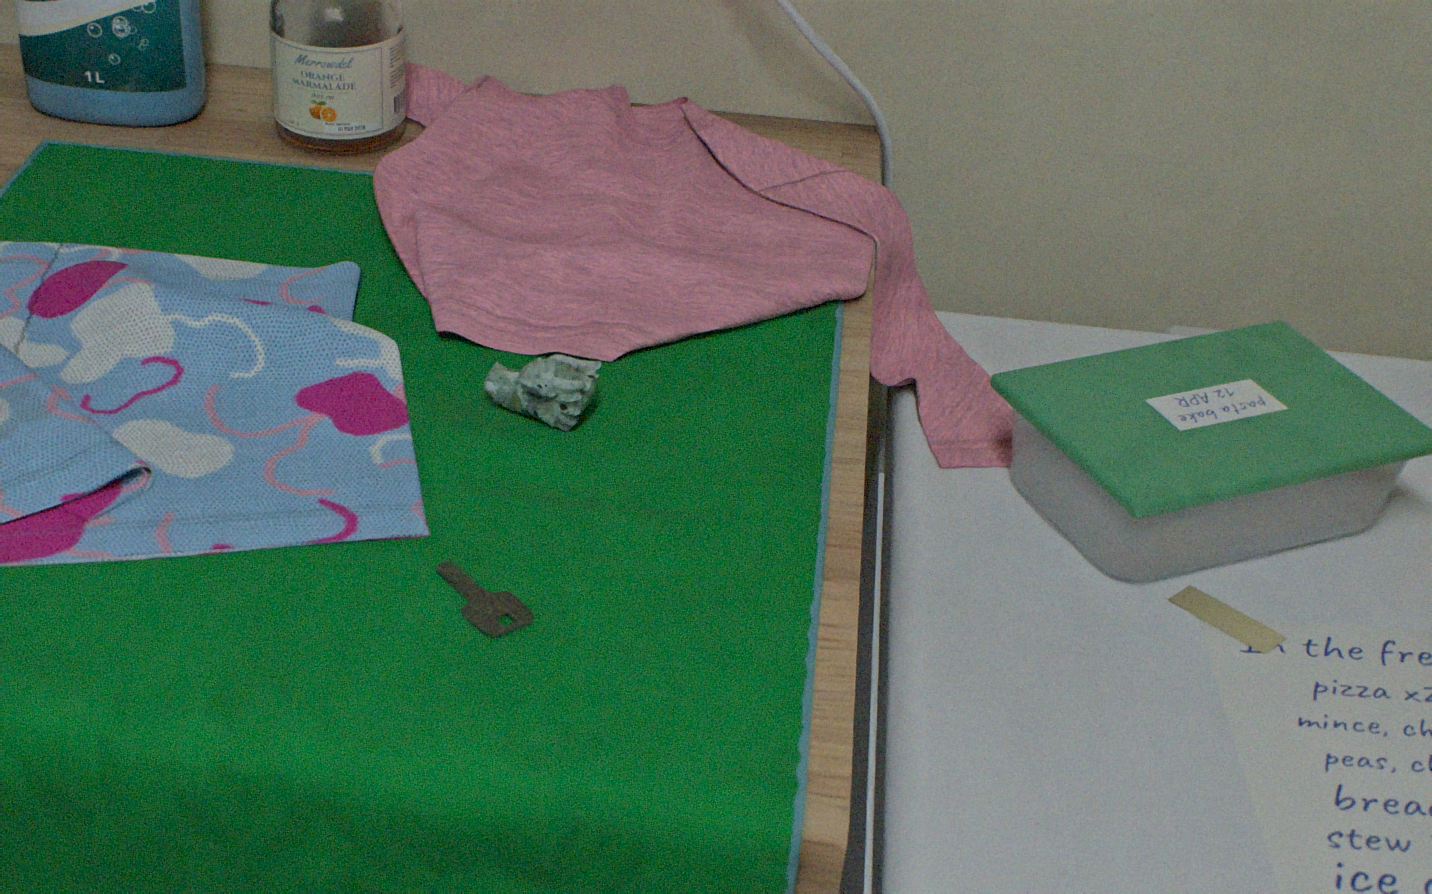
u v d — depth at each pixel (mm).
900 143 1142
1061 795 773
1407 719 818
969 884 731
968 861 741
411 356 905
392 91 1067
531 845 683
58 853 719
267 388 873
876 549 1032
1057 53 1098
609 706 711
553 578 772
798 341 930
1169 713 816
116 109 1085
